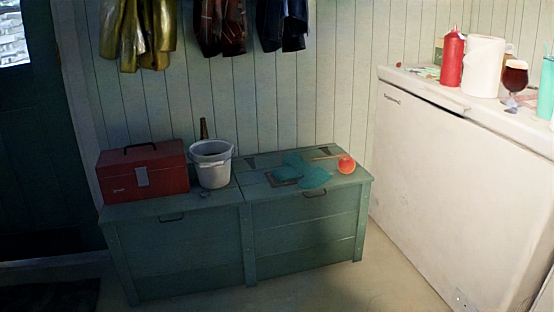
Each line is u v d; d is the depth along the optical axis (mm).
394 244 1721
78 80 1310
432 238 1368
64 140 1398
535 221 864
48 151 1405
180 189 1344
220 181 1381
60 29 1211
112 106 1406
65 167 1445
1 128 1302
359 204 1482
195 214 1293
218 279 1451
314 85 1619
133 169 1256
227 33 1349
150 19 1201
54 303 1354
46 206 1492
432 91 1248
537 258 920
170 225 1284
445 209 1271
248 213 1341
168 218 1270
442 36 1698
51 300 1369
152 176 1289
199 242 1350
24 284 1440
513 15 1425
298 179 1433
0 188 1397
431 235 1373
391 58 1669
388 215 1703
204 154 1451
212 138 1457
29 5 1147
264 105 1593
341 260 1604
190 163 1599
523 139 879
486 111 1008
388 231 1718
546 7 1238
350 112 1728
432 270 1382
